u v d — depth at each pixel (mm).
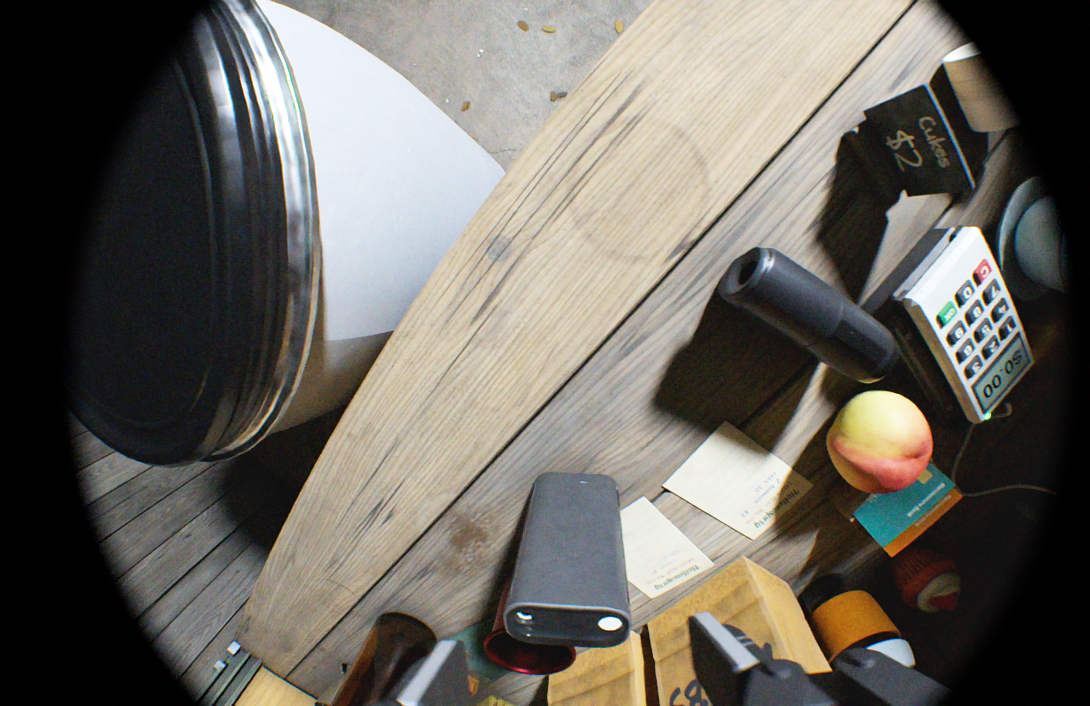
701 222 238
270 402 233
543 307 263
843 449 239
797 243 238
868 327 182
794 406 277
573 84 917
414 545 359
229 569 1034
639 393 282
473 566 357
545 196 238
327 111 207
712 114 214
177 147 151
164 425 215
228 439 222
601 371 277
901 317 206
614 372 277
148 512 931
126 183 158
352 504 340
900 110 164
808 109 207
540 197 239
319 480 333
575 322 266
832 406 275
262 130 161
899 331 206
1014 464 286
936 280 181
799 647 261
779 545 327
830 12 182
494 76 918
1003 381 196
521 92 930
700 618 96
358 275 256
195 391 201
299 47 192
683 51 202
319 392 288
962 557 326
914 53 183
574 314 264
